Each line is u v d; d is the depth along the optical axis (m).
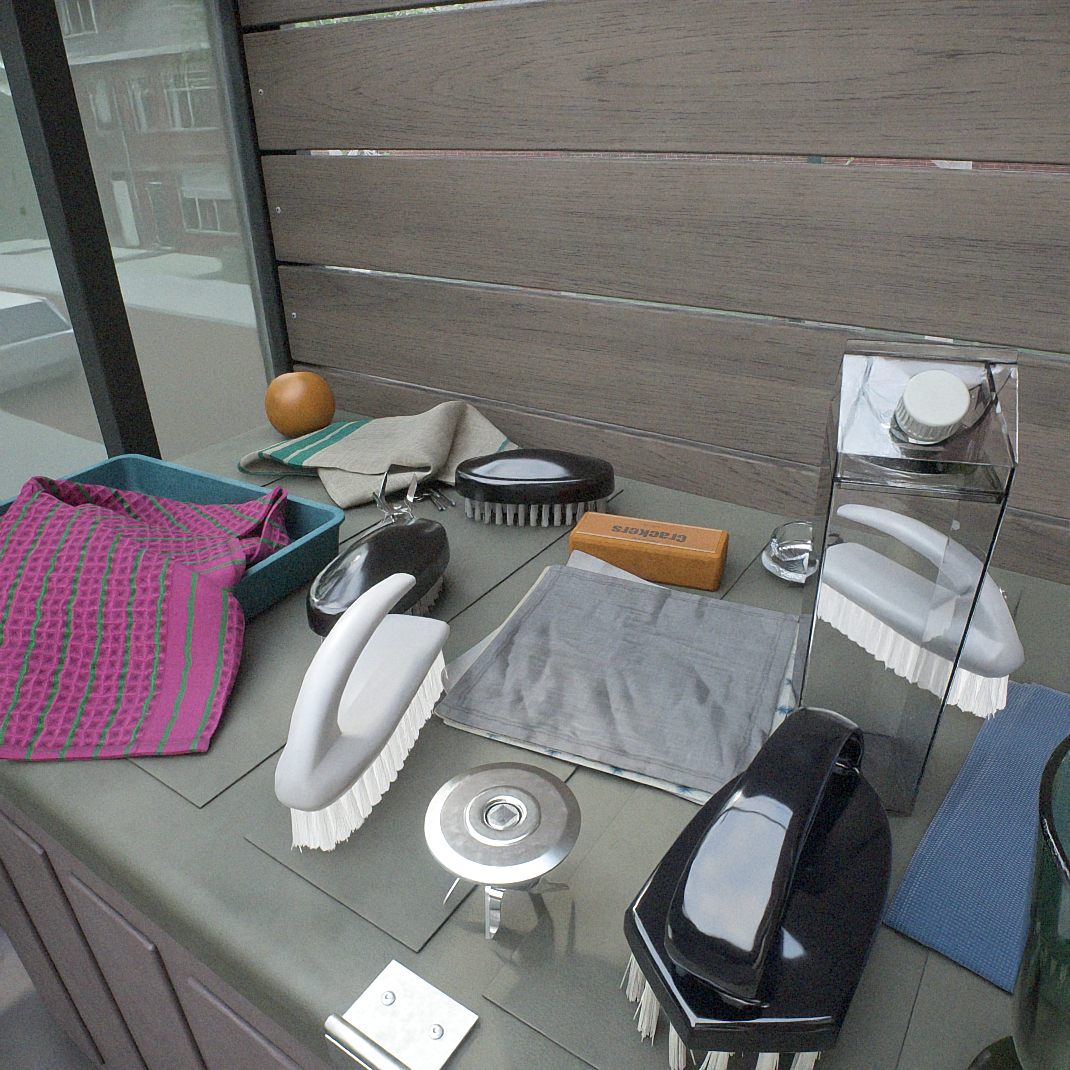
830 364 0.666
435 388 0.947
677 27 0.625
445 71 0.754
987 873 0.348
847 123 0.588
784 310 0.670
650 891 0.299
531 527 0.659
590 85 0.683
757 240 0.659
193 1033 0.481
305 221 0.932
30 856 0.518
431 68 0.761
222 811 0.398
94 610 0.480
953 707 0.456
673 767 0.411
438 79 0.761
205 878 0.363
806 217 0.630
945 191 0.570
